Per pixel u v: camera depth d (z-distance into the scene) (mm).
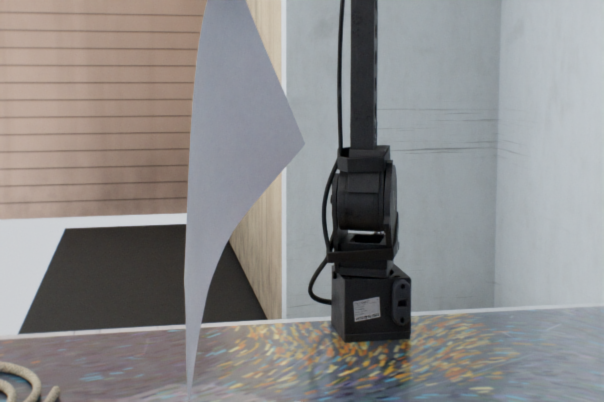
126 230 7902
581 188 3587
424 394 971
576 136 3621
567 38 3683
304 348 1124
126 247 7185
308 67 4181
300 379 1015
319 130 4223
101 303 5534
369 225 1123
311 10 4156
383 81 4263
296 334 1182
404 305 1152
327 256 1147
